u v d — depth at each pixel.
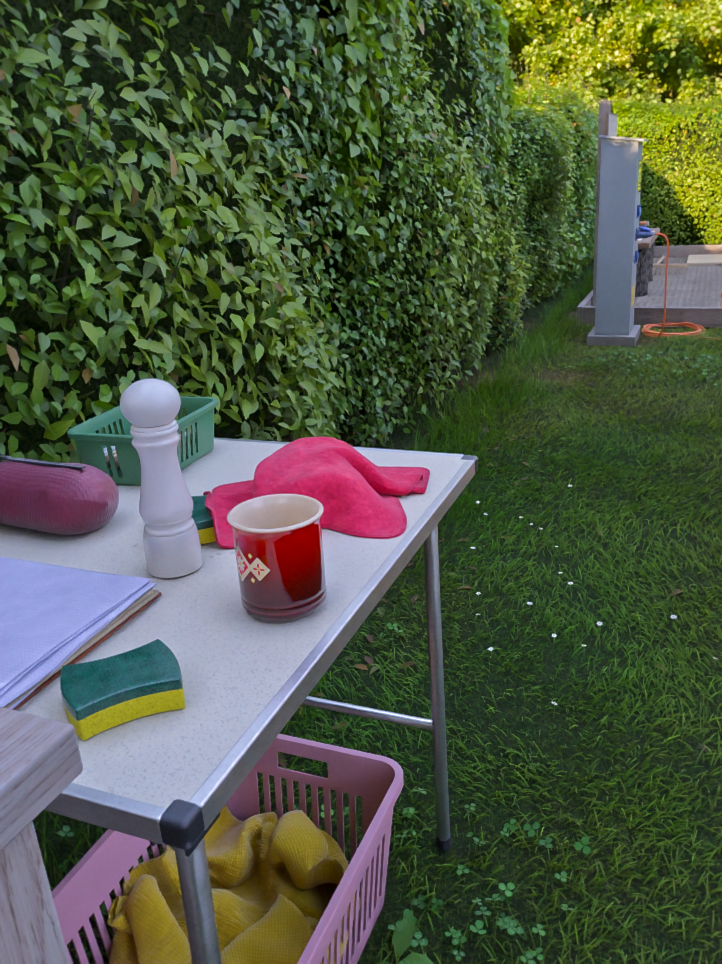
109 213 1.493
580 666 1.880
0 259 1.318
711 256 8.556
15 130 1.426
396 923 1.244
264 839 1.255
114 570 0.887
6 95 1.502
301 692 0.676
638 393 3.947
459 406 3.648
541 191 6.044
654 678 1.824
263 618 0.757
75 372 1.474
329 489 0.950
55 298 1.426
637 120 8.856
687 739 1.627
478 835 1.429
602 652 1.932
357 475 0.972
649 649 1.931
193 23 2.000
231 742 0.605
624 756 1.593
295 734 1.719
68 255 1.508
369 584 0.821
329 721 1.753
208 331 1.979
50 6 1.686
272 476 0.980
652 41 10.401
